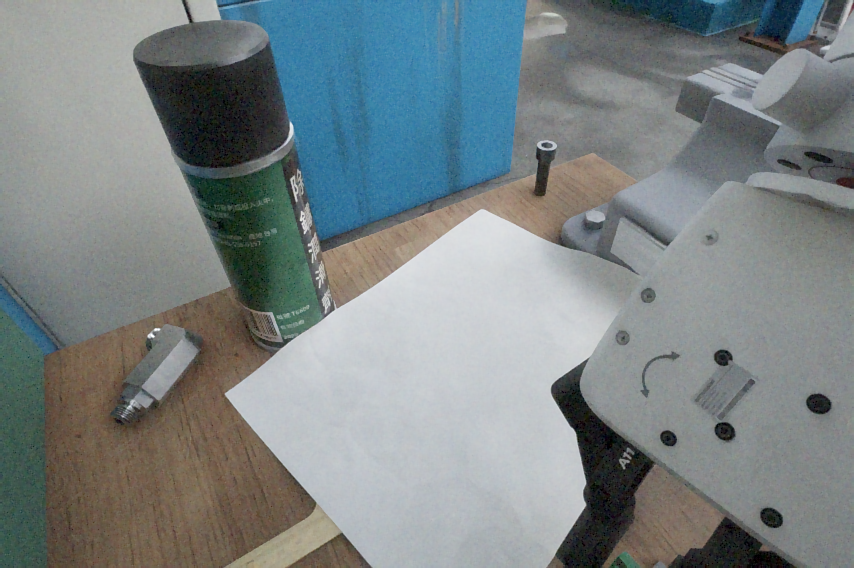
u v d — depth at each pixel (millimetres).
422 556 263
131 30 336
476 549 264
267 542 269
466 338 365
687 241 175
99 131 362
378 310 387
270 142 260
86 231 400
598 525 189
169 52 233
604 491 193
